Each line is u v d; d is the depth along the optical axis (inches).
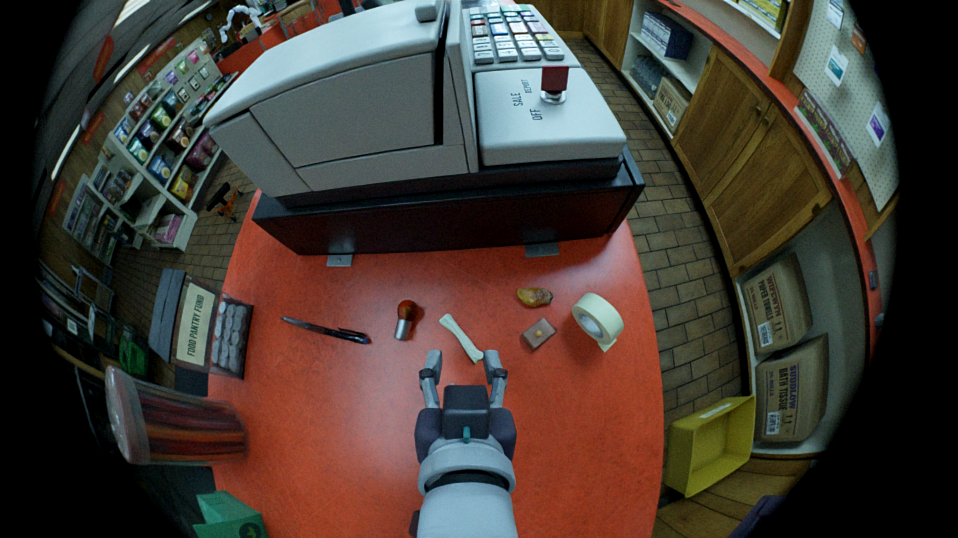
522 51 10.25
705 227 45.52
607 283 10.70
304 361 10.28
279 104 5.76
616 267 11.01
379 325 11.09
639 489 5.02
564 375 8.93
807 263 18.78
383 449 7.88
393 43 4.93
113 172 39.94
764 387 18.10
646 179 54.85
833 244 12.07
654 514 3.74
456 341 10.37
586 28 89.78
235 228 64.82
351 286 12.29
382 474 7.16
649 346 8.76
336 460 7.46
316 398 9.24
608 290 10.52
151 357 39.44
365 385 9.58
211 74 83.94
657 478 5.06
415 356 10.18
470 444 3.70
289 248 12.84
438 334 10.62
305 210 9.91
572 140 7.52
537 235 11.52
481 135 8.04
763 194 25.99
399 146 7.42
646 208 50.88
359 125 6.68
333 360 10.29
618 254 11.32
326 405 9.05
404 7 6.80
